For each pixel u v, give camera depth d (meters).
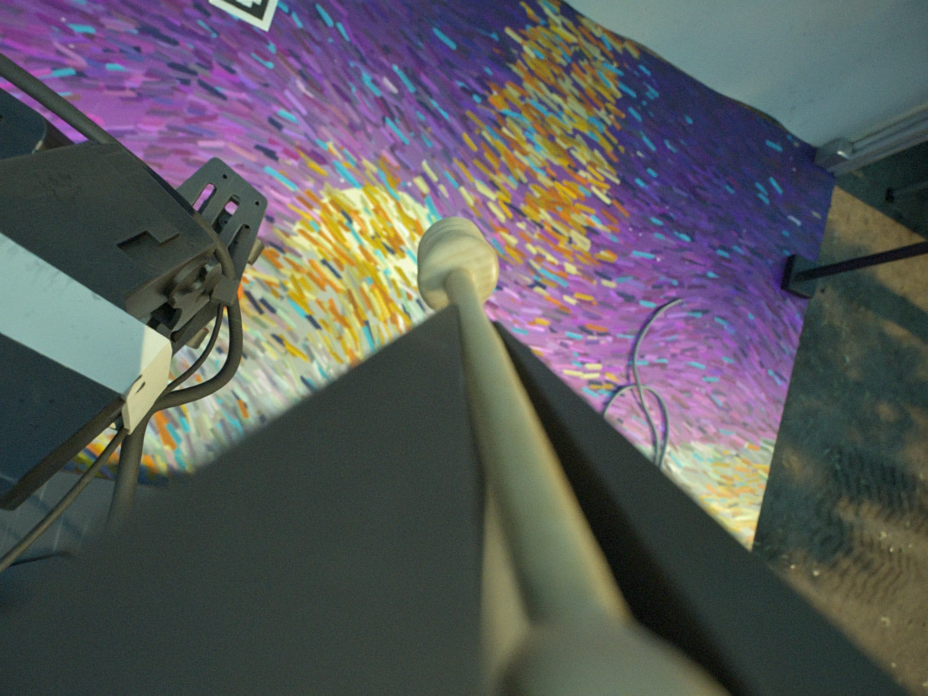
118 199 0.106
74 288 0.091
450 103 0.414
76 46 0.337
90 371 0.088
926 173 1.740
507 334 0.056
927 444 1.800
